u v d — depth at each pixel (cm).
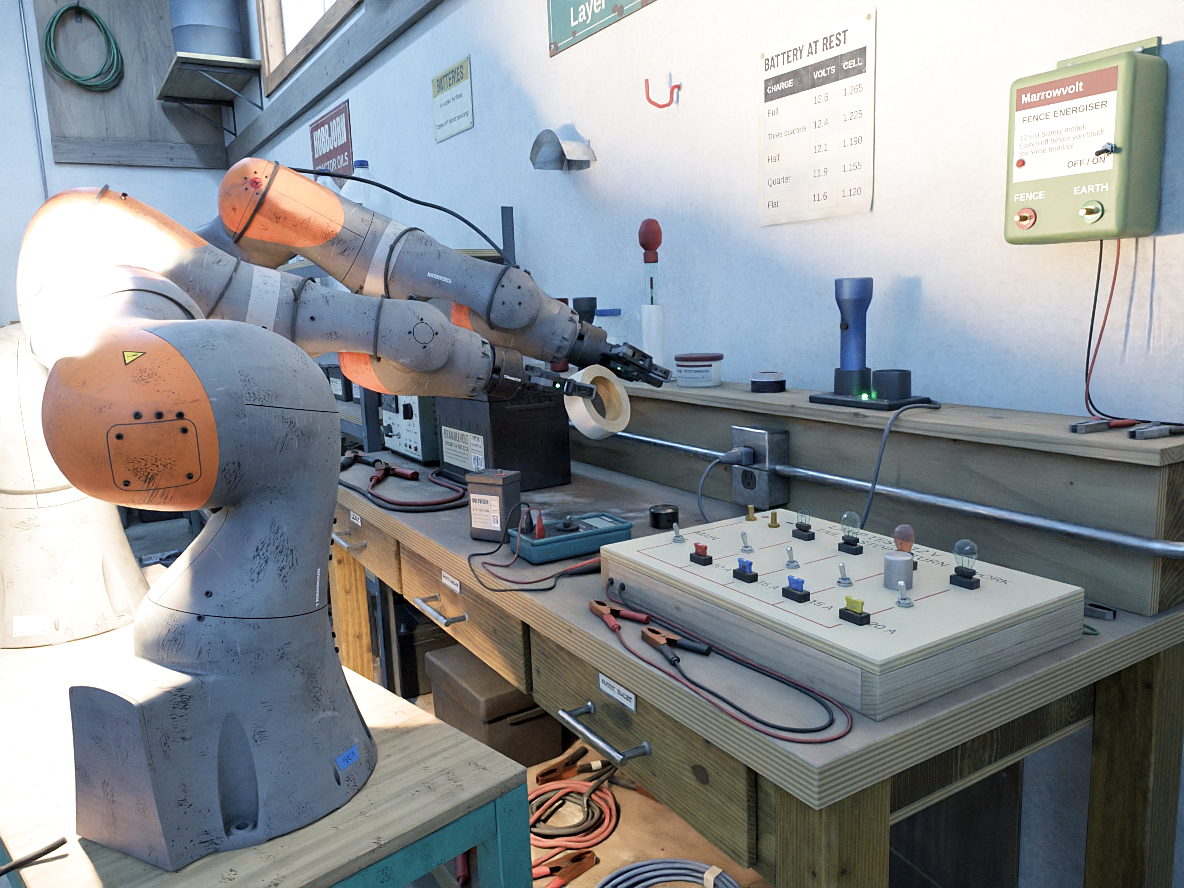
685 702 79.6
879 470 120.5
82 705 72.9
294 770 77.2
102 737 72.3
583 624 96.0
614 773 191.7
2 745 93.9
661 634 89.7
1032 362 117.4
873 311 139.1
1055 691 82.2
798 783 67.8
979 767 92.9
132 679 72.9
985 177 120.1
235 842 74.1
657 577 97.4
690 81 170.5
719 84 163.6
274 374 76.0
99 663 115.1
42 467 120.3
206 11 456.0
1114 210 98.2
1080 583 98.0
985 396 124.0
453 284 133.8
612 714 96.7
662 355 171.7
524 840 86.2
